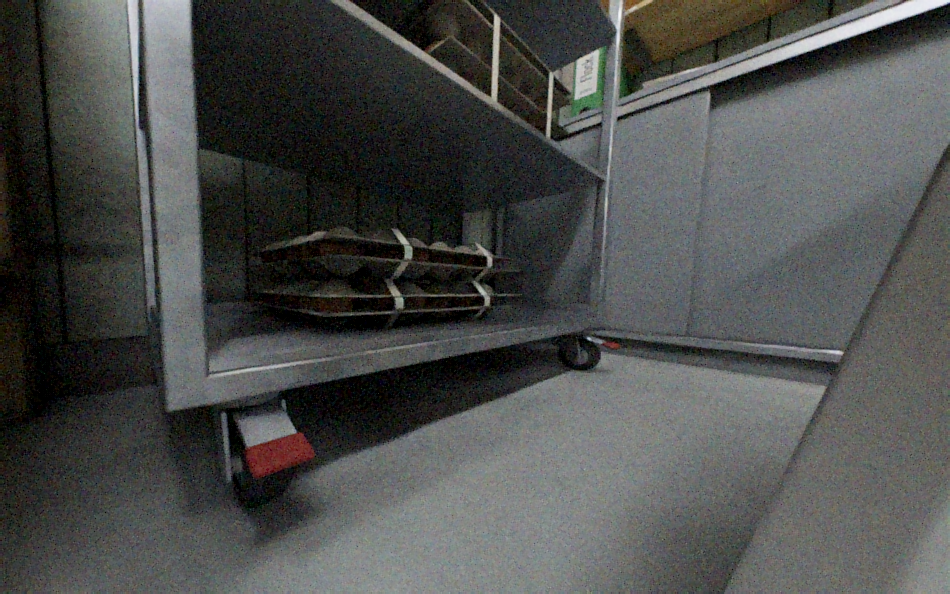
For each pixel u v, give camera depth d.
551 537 0.203
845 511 0.082
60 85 0.410
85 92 0.425
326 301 0.326
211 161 0.524
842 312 0.539
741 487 0.258
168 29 0.169
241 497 0.220
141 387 0.482
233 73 0.311
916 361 0.075
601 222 0.615
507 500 0.238
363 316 0.367
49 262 0.416
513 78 0.500
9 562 0.179
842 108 0.529
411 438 0.333
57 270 0.423
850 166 0.526
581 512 0.226
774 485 0.262
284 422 0.220
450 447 0.316
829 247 0.546
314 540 0.198
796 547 0.090
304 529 0.207
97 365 0.452
